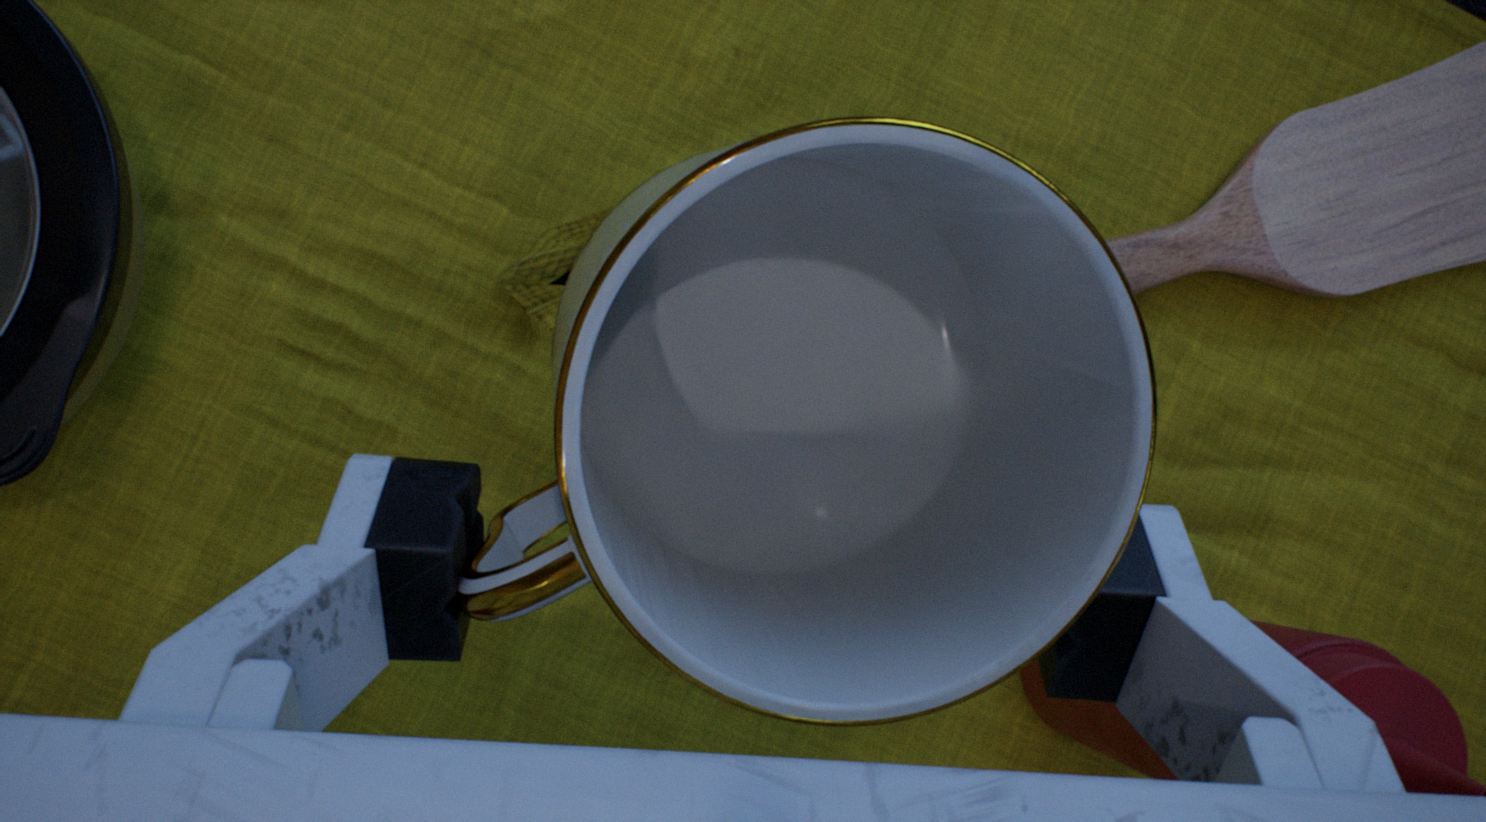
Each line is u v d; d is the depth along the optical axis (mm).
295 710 127
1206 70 497
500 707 450
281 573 136
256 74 456
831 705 137
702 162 133
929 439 189
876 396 187
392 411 453
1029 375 166
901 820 108
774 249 182
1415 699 307
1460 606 494
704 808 107
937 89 484
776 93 477
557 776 109
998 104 487
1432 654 492
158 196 449
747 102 475
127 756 108
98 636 437
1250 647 138
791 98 477
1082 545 142
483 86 465
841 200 182
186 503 443
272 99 456
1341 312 497
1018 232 147
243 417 447
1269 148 483
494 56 466
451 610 148
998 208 145
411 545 142
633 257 127
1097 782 114
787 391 185
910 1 485
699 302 182
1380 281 488
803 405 186
